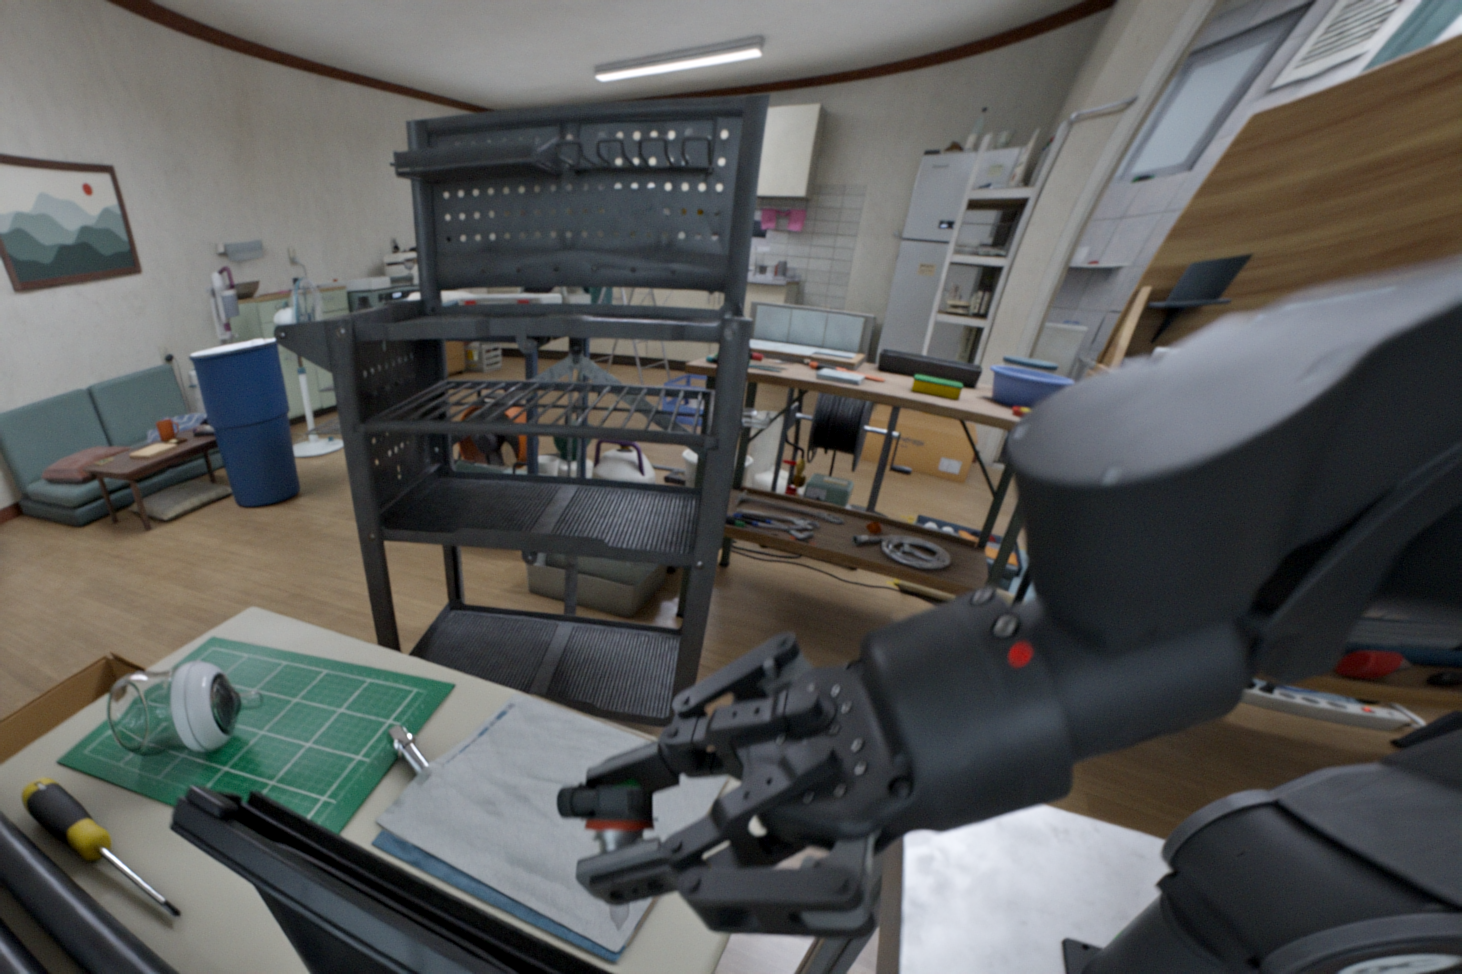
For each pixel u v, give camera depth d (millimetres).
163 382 3431
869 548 1636
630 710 1340
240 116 3187
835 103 3876
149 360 3435
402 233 4617
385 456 1210
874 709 207
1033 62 3379
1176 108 3306
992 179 3321
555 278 1111
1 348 2725
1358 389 104
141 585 2255
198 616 2029
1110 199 3503
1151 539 120
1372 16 3008
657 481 2888
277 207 3654
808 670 241
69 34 2493
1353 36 3035
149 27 2700
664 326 812
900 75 3643
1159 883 297
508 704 555
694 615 1095
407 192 4463
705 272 1036
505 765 495
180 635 1940
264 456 2665
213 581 2231
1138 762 1371
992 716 163
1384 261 1063
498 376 5216
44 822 437
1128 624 138
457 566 1609
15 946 344
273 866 246
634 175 961
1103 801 1277
